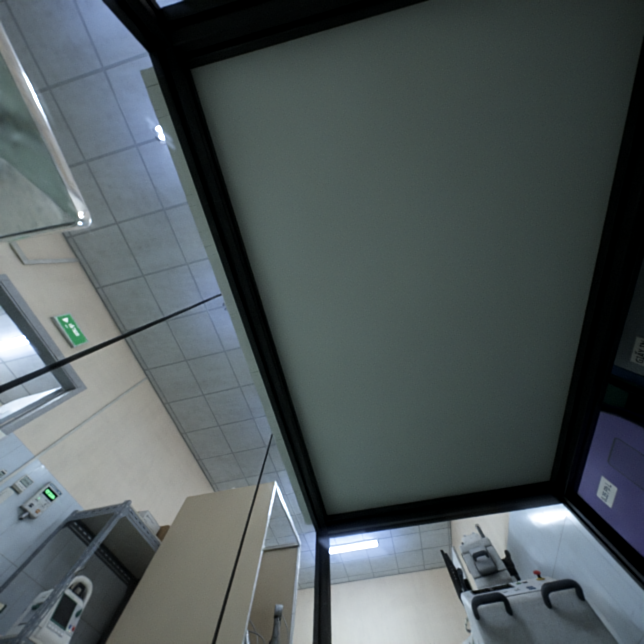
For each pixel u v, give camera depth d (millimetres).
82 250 2278
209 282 2406
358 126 385
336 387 568
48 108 1889
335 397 579
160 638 1385
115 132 1951
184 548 1825
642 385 813
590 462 823
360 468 668
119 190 2101
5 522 1514
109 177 2064
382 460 658
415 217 435
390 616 3946
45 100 1871
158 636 1395
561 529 1470
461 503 697
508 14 341
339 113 379
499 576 1299
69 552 1785
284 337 519
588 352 523
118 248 2276
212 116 378
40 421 1785
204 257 2317
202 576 1626
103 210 2156
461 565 2642
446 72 363
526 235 449
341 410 593
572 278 481
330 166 405
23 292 1850
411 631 3746
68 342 2067
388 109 378
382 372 555
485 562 1336
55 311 2032
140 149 1995
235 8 310
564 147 400
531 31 347
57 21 1712
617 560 540
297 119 381
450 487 702
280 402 527
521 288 487
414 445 639
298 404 585
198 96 367
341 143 393
